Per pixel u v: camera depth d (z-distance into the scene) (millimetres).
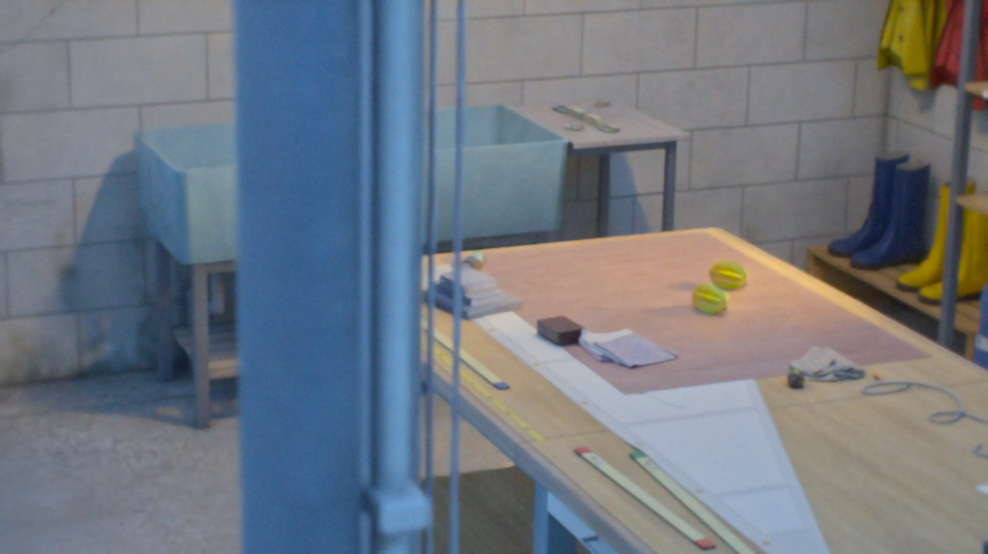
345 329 1008
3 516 6060
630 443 4468
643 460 4371
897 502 4207
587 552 5376
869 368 4967
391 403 1047
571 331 5070
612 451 4432
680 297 5457
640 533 4034
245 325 1010
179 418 6824
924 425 4618
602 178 7609
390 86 1003
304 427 1011
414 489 1063
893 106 8110
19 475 6350
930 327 7880
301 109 968
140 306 7199
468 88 7453
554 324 5110
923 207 7824
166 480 6333
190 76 7055
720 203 7973
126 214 7095
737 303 5419
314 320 997
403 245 1028
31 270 7021
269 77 966
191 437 6668
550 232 7728
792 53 7922
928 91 7889
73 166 6983
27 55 6830
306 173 977
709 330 5205
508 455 4732
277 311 995
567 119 7262
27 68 6841
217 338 7030
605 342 5040
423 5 1368
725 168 7941
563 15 7520
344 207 991
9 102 6847
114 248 7110
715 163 7919
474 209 6870
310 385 1006
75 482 6306
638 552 3967
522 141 7269
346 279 1001
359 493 1045
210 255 6568
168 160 7008
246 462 1029
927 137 7921
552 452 4419
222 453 6546
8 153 6889
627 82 7688
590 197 7754
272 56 963
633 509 4143
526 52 7502
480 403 4689
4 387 7068
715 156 7911
